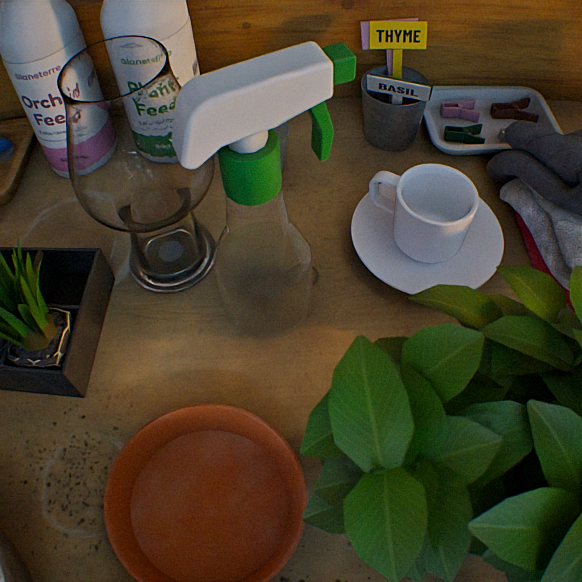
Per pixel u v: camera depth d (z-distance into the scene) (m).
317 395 0.380
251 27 0.469
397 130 0.475
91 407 0.379
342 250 0.443
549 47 0.485
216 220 0.463
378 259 0.423
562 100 0.542
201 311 0.418
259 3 0.448
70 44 0.394
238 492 0.343
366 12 0.459
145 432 0.347
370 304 0.416
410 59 0.502
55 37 0.379
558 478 0.202
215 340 0.405
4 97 0.508
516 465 0.232
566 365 0.230
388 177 0.409
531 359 0.236
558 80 0.518
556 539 0.192
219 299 0.423
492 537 0.184
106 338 0.408
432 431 0.213
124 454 0.338
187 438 0.362
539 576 0.198
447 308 0.256
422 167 0.408
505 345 0.240
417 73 0.474
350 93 0.536
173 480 0.347
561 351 0.237
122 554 0.305
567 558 0.180
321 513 0.232
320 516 0.232
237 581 0.312
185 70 0.421
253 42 0.482
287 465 0.340
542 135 0.409
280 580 0.317
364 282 0.427
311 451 0.228
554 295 0.253
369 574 0.317
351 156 0.498
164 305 0.422
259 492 0.342
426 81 0.467
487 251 0.423
